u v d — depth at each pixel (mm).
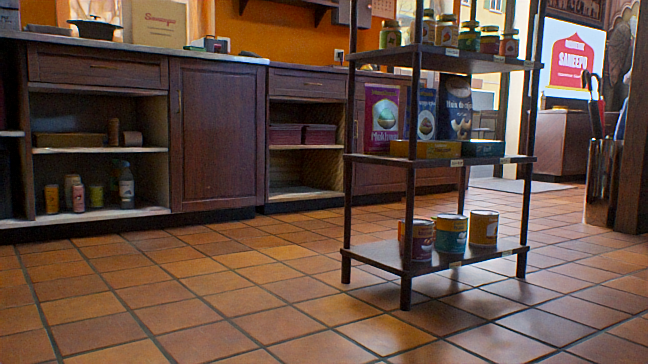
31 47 1981
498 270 1875
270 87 2691
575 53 5293
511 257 2065
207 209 2498
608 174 2702
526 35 4858
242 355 1150
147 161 2658
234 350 1174
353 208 3150
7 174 2088
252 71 2551
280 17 3257
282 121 3350
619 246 2311
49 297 1491
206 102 2428
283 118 3352
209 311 1409
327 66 3026
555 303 1543
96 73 2133
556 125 4748
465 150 1657
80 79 2095
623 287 1718
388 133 1629
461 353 1190
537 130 4906
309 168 3404
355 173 3122
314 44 3436
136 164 2824
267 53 3233
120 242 2159
